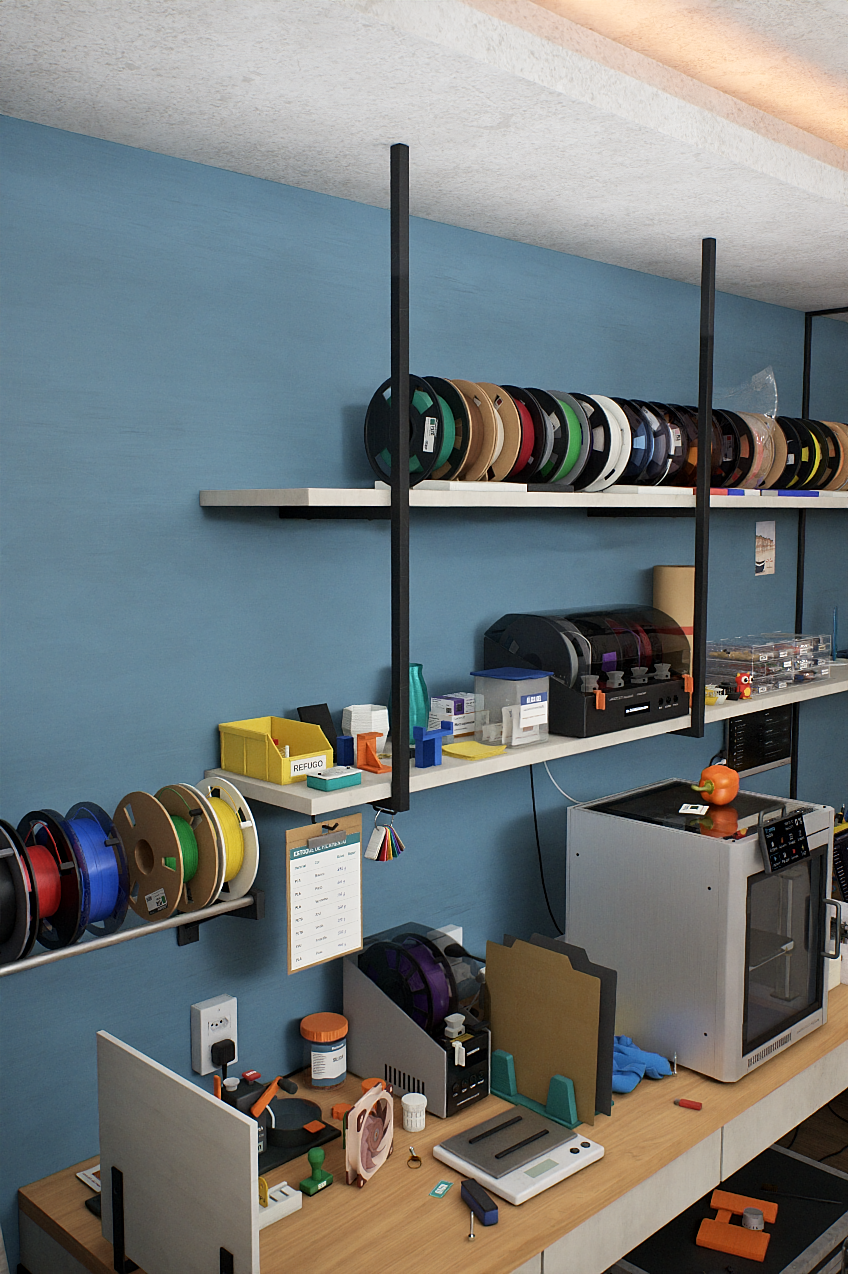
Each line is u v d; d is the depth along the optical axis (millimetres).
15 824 1804
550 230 2419
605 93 1688
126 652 1919
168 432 1945
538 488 2180
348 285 2195
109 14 1365
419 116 1718
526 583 2618
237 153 1898
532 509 2614
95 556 1867
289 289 2100
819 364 3497
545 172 2003
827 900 2362
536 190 2116
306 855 1901
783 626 3454
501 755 2168
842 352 3594
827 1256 2448
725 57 2020
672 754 3084
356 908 1987
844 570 3705
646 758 3000
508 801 2627
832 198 2182
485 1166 1860
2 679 1773
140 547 1923
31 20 1382
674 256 2666
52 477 1806
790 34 1922
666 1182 1989
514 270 2517
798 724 3537
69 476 1826
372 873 2346
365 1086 2074
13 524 1768
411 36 1428
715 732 3228
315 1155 1832
